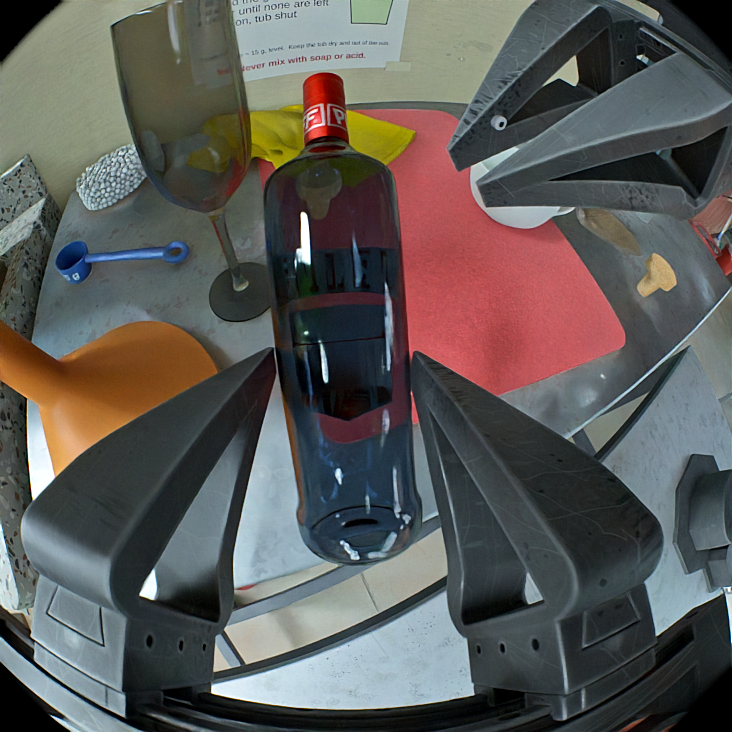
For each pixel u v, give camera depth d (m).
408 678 0.226
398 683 0.223
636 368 0.255
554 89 0.070
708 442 0.358
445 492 0.073
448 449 0.078
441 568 0.841
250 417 0.080
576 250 0.312
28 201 0.257
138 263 0.254
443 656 0.238
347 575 0.646
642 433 0.356
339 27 0.285
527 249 0.294
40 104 0.163
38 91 0.143
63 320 0.223
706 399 0.395
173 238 0.269
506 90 0.060
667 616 0.234
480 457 0.056
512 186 0.068
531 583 0.274
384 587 0.808
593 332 0.260
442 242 0.283
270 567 0.171
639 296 0.299
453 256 0.277
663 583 0.261
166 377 0.172
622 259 0.322
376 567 0.832
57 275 0.244
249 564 0.170
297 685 0.214
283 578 0.794
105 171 0.265
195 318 0.235
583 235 0.327
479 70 0.405
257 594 0.764
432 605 0.264
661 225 0.395
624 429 0.385
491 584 0.061
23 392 0.092
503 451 0.051
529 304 0.264
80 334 0.220
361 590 0.800
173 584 0.056
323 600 0.777
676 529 0.290
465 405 0.066
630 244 0.341
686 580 0.257
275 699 0.202
